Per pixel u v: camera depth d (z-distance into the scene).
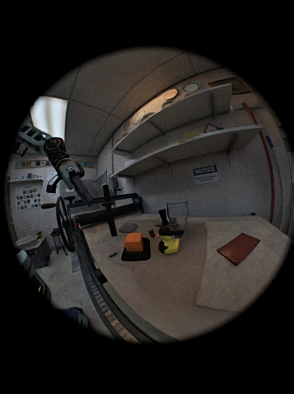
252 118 0.157
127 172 0.783
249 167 0.290
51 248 0.798
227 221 0.306
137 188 0.946
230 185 0.396
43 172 0.836
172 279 0.122
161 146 0.690
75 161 1.471
